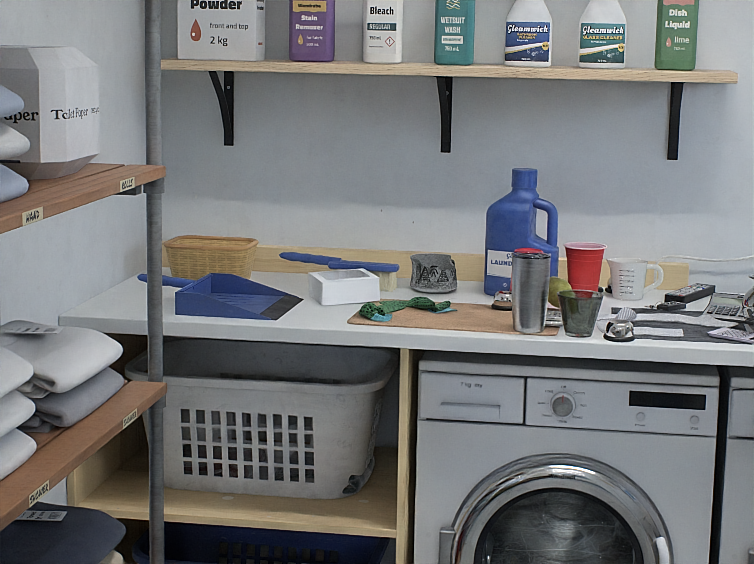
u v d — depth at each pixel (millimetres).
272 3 3537
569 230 3518
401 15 3375
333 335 2963
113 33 3313
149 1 2489
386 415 3668
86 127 2344
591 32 3297
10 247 2792
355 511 3154
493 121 3503
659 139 3449
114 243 3385
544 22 3311
